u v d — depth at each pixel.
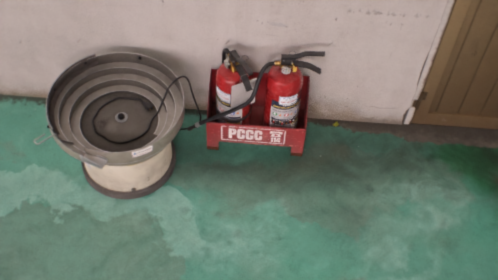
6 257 2.612
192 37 2.709
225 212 2.758
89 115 2.650
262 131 2.814
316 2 2.520
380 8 2.523
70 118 2.600
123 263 2.611
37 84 3.012
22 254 2.621
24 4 2.636
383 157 2.946
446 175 2.900
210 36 2.698
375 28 2.603
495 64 2.734
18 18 2.698
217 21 2.631
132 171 2.607
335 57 2.743
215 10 2.586
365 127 3.040
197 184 2.833
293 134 2.815
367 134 3.017
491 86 2.837
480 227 2.756
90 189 2.803
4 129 2.970
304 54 2.570
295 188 2.837
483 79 2.807
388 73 2.796
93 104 2.685
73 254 2.627
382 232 2.727
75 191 2.795
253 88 2.664
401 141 3.000
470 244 2.708
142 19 2.651
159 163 2.678
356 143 2.986
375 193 2.835
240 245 2.672
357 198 2.818
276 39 2.685
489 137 3.028
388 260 2.654
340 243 2.691
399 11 2.528
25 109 3.039
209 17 2.617
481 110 2.969
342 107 2.989
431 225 2.753
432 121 3.030
